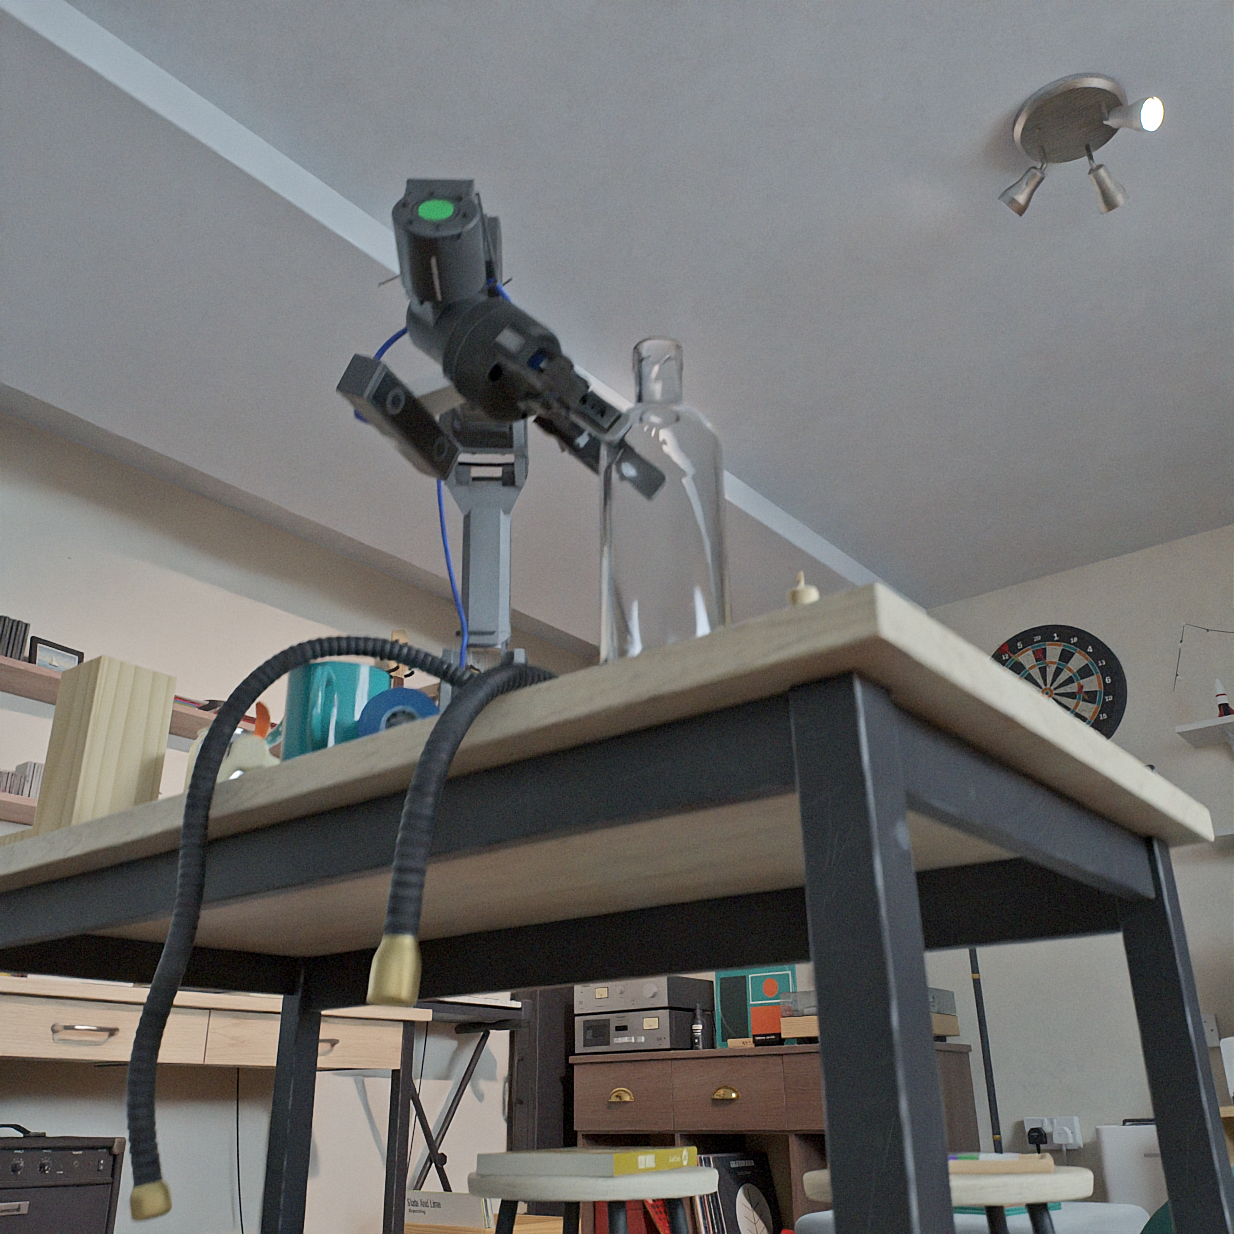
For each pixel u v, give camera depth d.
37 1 1.769
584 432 0.784
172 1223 2.974
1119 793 0.799
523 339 0.716
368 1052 2.911
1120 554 3.675
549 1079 3.938
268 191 2.071
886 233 2.317
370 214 2.250
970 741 0.682
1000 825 0.681
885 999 0.504
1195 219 2.291
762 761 0.591
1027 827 0.717
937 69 1.955
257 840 0.854
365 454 2.887
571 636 4.803
